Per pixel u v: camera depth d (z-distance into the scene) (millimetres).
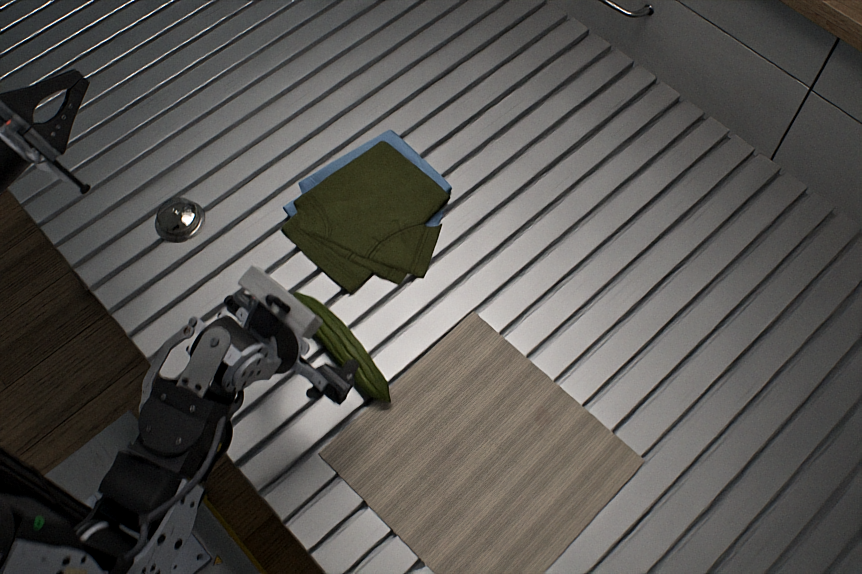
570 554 945
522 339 1072
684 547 948
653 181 1188
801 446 1003
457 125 1237
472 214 1163
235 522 1729
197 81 1280
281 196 1178
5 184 881
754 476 986
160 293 1106
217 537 1251
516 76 1282
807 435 1010
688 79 1539
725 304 1095
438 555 942
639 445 1005
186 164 1206
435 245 1136
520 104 1256
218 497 1754
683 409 1026
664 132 1230
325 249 1127
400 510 967
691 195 1177
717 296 1100
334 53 1306
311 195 1147
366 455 998
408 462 994
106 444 1320
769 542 950
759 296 1100
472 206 1169
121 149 1219
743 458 997
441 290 1106
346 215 1142
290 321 820
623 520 963
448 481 983
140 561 725
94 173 1199
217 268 1125
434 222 1153
